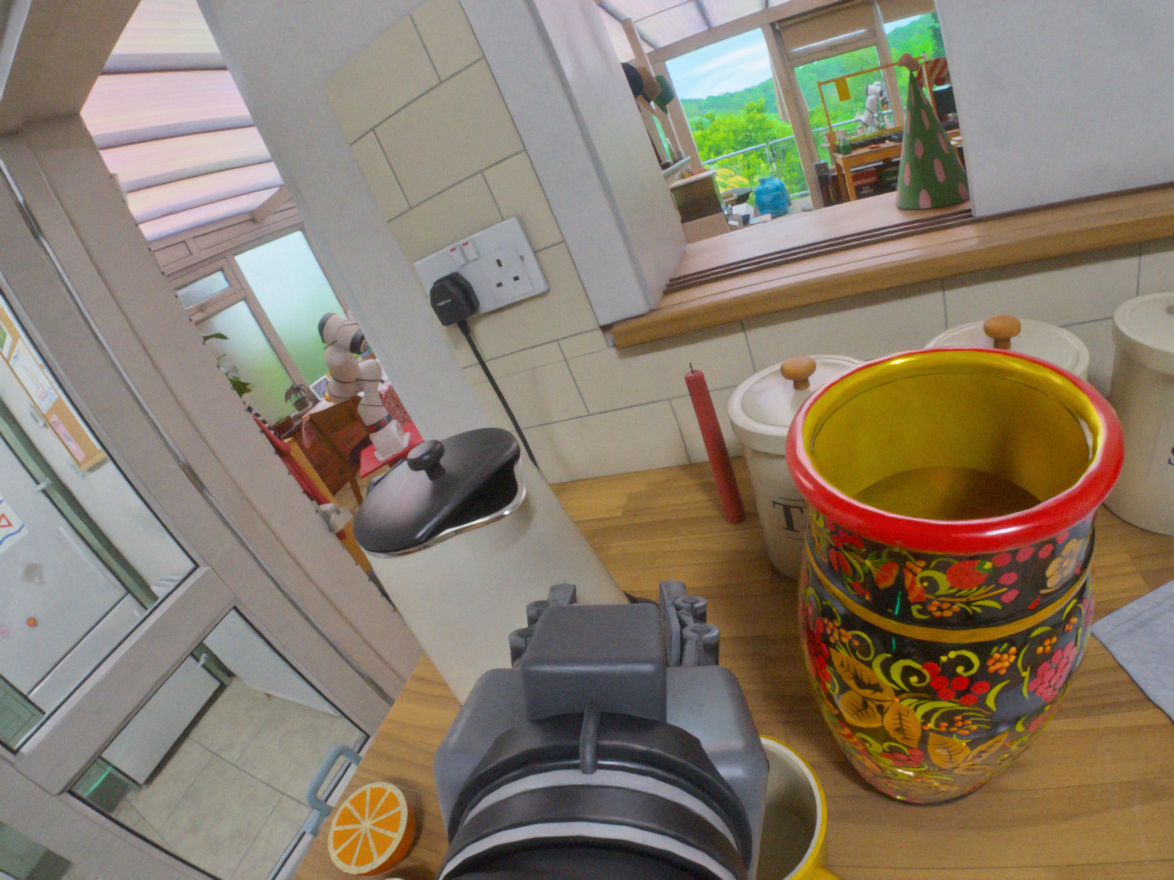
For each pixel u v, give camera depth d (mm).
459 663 299
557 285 530
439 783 102
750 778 94
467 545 266
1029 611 116
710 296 489
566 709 104
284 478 1394
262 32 443
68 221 853
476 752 104
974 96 344
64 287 876
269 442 1364
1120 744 189
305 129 506
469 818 90
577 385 595
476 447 314
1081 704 218
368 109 467
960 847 196
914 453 201
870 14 3054
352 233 573
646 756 92
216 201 2723
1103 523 297
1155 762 172
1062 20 278
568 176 454
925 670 136
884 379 187
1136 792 168
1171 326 226
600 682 103
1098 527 298
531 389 619
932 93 2026
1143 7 244
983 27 308
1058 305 368
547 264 519
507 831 76
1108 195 334
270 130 538
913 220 457
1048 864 167
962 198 467
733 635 385
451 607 278
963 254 365
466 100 438
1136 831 156
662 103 2663
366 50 428
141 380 1009
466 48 407
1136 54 266
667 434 596
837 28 3206
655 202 607
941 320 420
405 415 2536
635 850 75
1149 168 309
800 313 466
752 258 541
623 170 508
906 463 205
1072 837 170
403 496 294
